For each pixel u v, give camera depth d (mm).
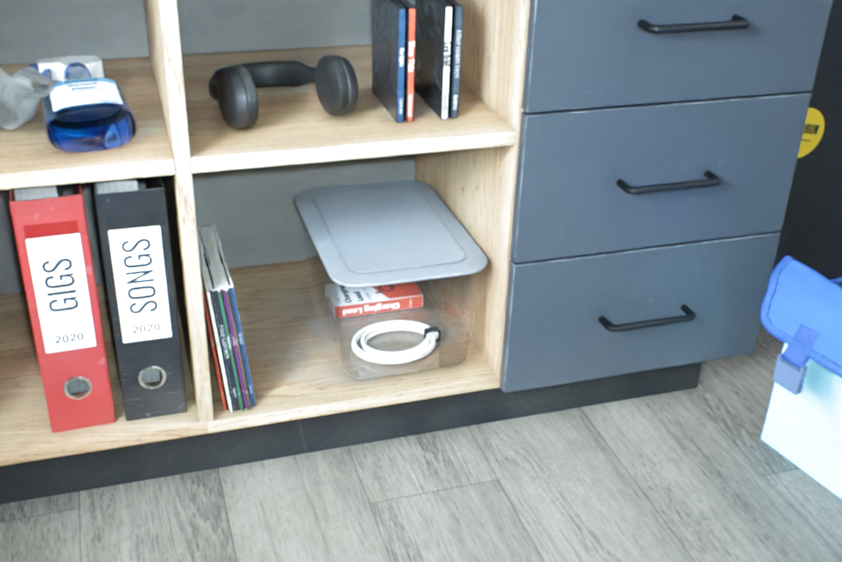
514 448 1448
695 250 1373
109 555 1238
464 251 1371
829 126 1705
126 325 1220
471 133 1213
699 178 1317
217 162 1129
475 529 1298
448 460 1420
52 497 1328
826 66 1644
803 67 1284
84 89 1153
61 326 1195
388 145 1182
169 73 1066
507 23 1211
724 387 1601
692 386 1592
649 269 1364
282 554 1249
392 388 1367
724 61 1244
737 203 1356
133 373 1254
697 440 1478
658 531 1305
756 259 1414
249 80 1160
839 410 1353
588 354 1403
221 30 1471
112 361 1405
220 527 1288
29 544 1251
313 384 1370
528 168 1232
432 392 1376
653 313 1404
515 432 1482
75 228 1145
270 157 1145
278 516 1309
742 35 1234
